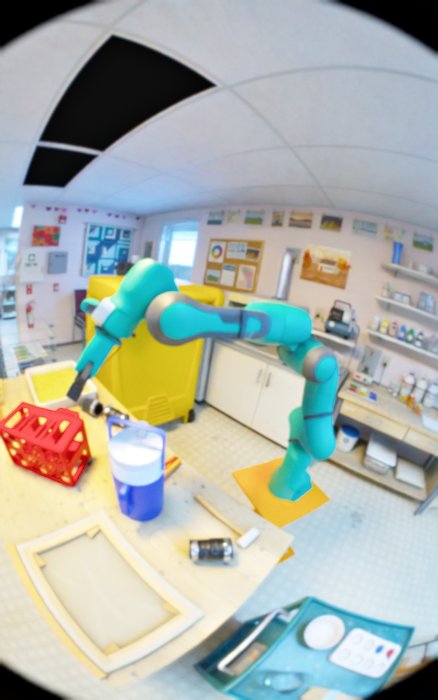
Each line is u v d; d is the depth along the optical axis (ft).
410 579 2.033
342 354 6.819
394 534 3.428
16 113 1.232
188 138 3.428
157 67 1.231
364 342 6.283
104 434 2.798
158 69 1.279
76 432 1.987
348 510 4.417
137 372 5.187
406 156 1.954
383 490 4.945
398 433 4.210
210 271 9.617
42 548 1.101
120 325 1.480
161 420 6.092
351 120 1.774
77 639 0.453
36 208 7.285
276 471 2.938
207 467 5.624
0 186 4.186
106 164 4.616
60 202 7.943
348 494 4.937
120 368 4.832
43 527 1.336
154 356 5.358
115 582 1.106
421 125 1.042
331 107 1.654
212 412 8.090
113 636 0.619
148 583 1.148
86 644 0.442
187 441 6.467
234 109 2.288
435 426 3.804
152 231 11.779
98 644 0.497
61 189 6.186
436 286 4.441
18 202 6.549
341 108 1.590
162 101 2.108
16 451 1.764
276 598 2.435
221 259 9.139
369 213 5.206
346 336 6.153
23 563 0.886
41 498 1.617
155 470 1.606
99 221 10.106
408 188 2.897
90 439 2.641
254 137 3.127
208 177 5.649
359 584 2.407
